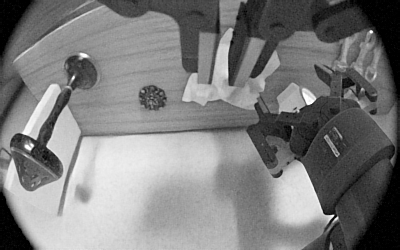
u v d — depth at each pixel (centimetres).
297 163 28.7
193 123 34.0
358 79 12.5
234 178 29.4
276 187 27.0
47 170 13.7
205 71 7.6
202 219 25.9
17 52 75.8
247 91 24.1
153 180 31.3
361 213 5.8
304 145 13.2
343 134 8.8
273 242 21.4
